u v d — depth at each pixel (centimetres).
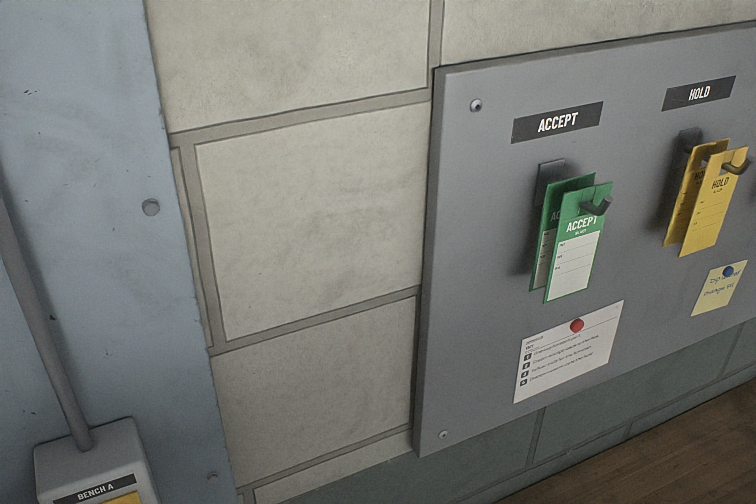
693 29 61.7
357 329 62.7
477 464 86.7
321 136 49.8
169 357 51.9
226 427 61.8
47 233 42.1
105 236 44.0
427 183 57.0
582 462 100.3
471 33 50.9
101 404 51.3
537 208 61.8
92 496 48.5
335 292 58.9
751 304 94.1
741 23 63.3
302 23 44.4
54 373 44.9
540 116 55.7
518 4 51.4
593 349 79.8
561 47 55.6
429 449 75.4
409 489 82.4
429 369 67.4
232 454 64.2
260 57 44.4
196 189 47.5
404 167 54.9
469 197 57.1
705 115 65.9
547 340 74.2
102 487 48.5
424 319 64.2
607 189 56.6
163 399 53.9
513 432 86.5
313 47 45.7
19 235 41.3
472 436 78.2
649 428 106.0
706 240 68.4
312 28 45.0
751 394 112.0
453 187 55.6
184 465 59.1
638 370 93.3
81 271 44.6
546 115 56.0
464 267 61.6
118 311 47.6
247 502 69.2
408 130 53.1
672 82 61.0
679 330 87.9
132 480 49.5
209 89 44.0
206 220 49.2
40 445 50.3
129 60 38.8
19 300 41.3
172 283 48.4
